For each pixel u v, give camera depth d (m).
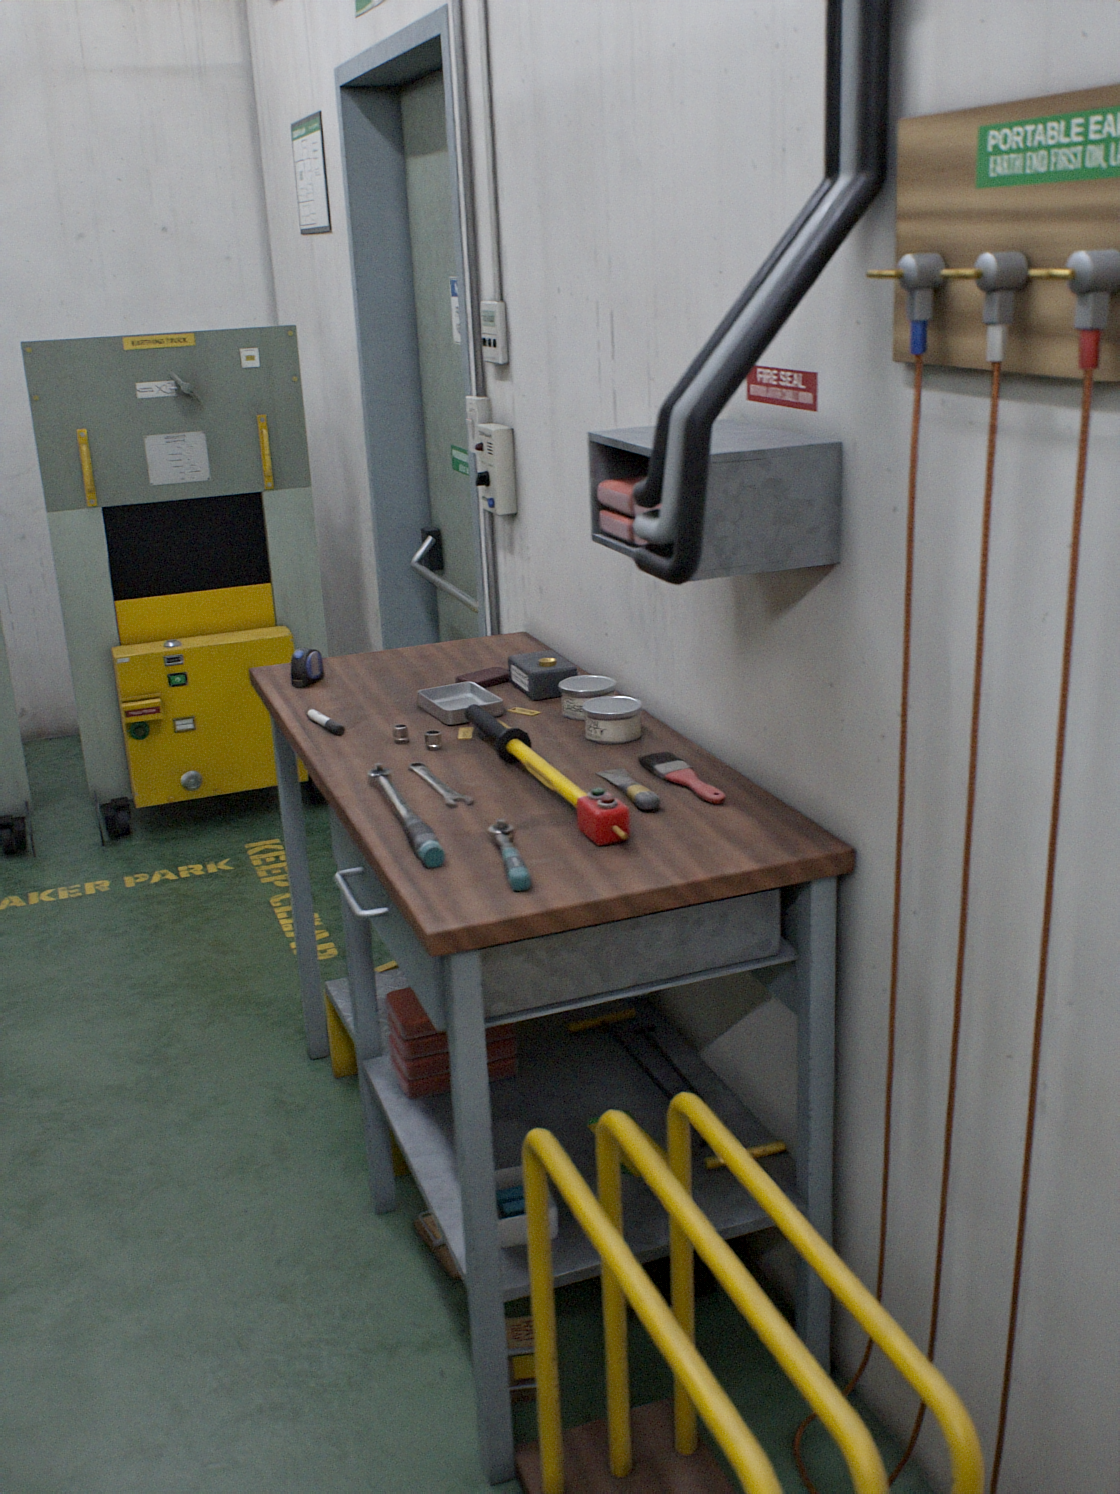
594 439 2.084
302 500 4.536
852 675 1.949
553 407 2.857
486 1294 2.019
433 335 4.142
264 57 4.956
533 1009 1.977
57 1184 2.861
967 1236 1.890
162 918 4.003
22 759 4.462
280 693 2.839
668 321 2.315
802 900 2.049
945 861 1.807
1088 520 1.473
